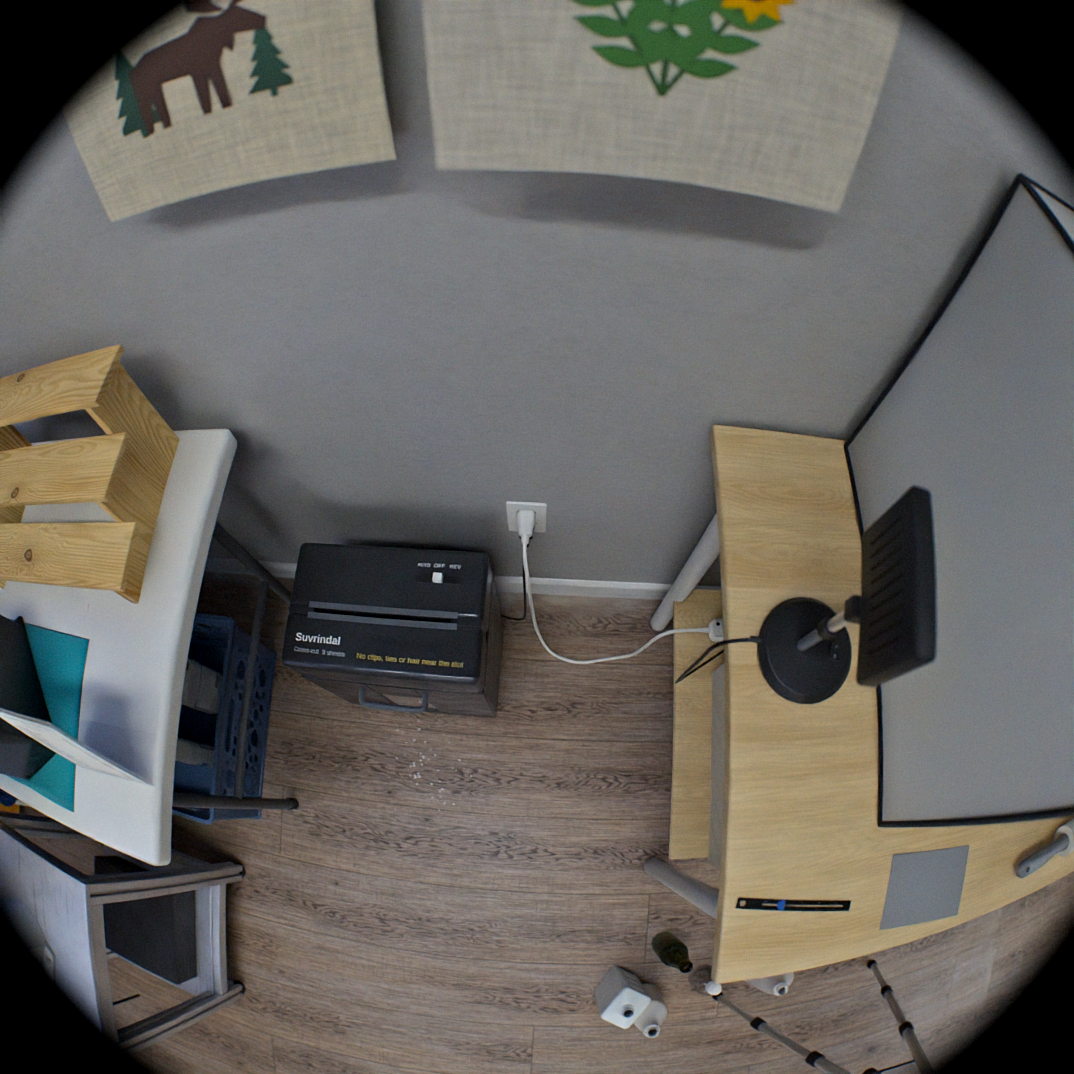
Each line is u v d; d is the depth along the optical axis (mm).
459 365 706
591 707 1351
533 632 1417
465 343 668
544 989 1088
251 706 1230
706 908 712
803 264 509
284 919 1126
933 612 387
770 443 757
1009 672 387
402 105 374
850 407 715
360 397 769
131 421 623
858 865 551
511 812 1257
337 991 1059
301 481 996
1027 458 374
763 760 605
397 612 953
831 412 732
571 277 566
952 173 351
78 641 632
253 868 1171
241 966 1059
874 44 213
